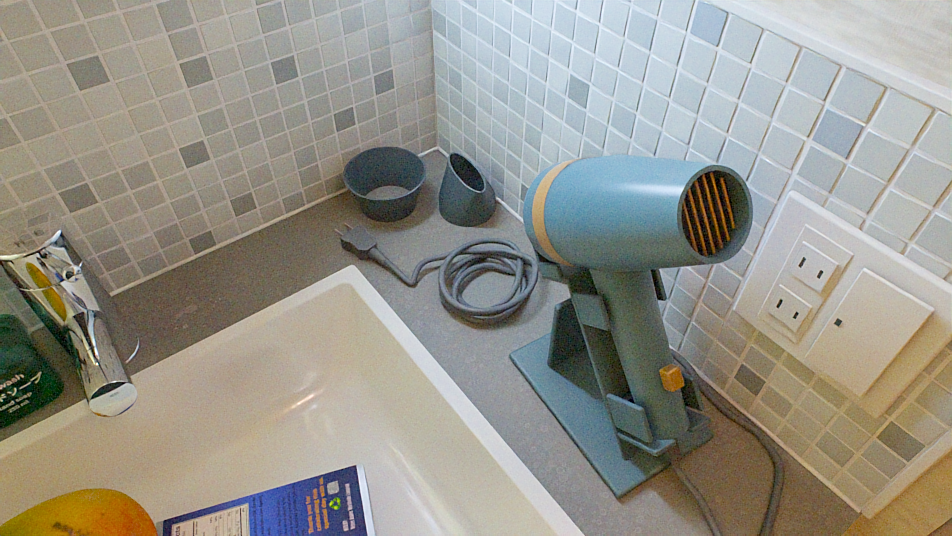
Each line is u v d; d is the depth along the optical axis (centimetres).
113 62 51.0
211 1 52.7
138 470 56.5
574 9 50.0
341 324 63.0
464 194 67.1
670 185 35.6
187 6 51.9
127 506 48.6
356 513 53.2
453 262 66.4
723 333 52.8
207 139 59.8
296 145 66.1
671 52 44.3
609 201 39.0
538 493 48.0
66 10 47.1
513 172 67.6
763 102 40.4
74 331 50.2
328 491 54.5
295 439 60.9
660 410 47.0
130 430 54.8
